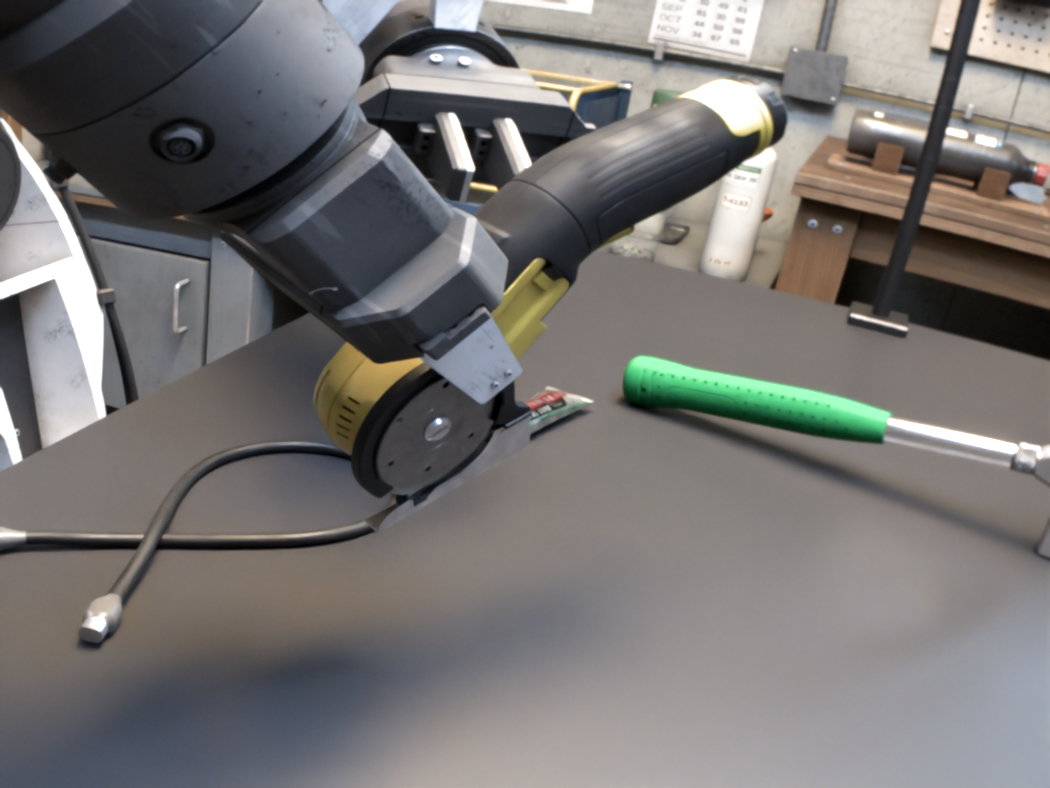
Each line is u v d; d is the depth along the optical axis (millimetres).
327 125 273
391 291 308
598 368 811
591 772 410
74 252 718
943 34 1636
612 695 455
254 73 254
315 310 326
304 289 318
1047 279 1291
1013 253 1300
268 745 416
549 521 591
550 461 659
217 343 2041
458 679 461
